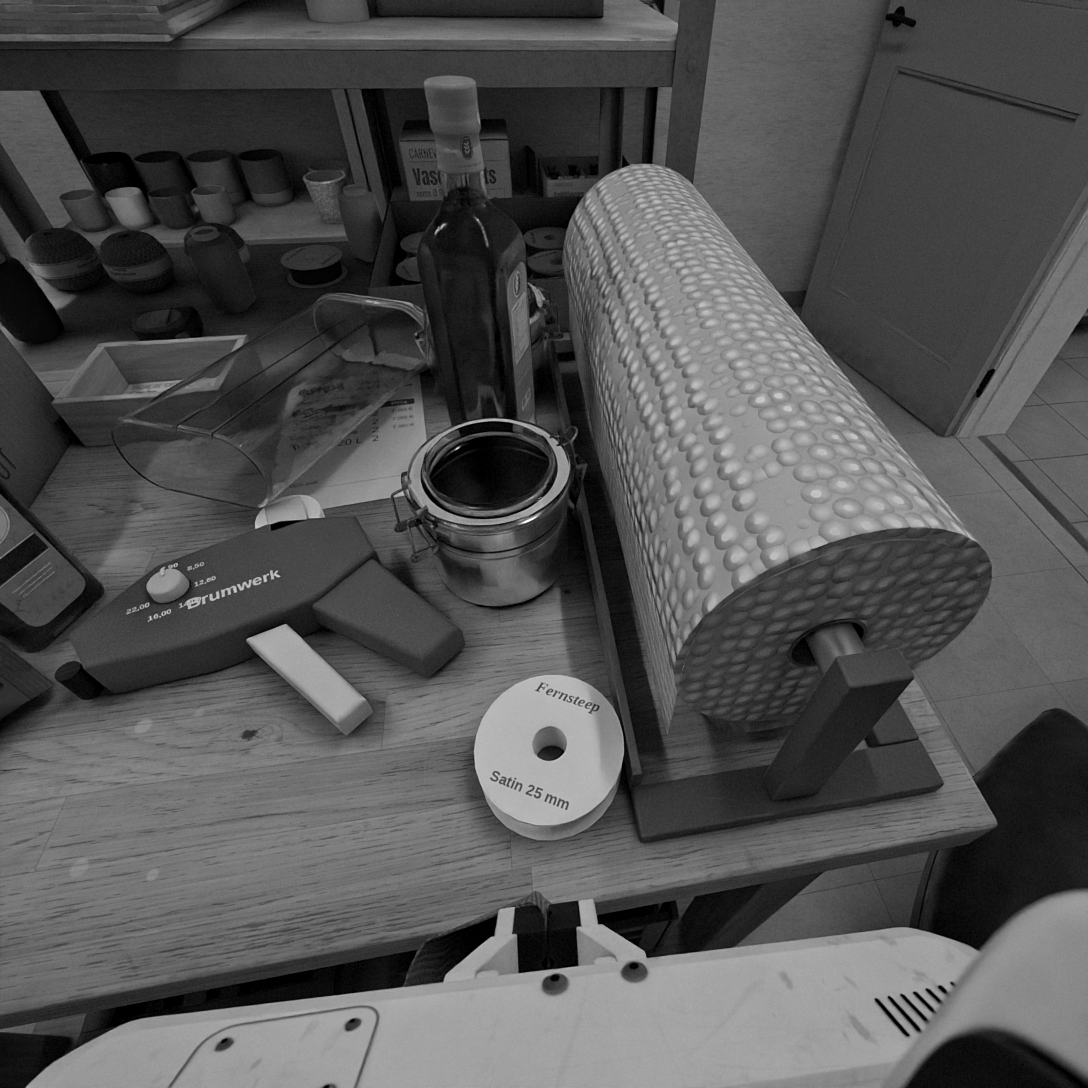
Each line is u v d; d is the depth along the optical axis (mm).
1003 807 737
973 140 1717
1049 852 682
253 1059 108
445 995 122
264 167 1869
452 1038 110
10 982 290
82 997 288
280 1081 103
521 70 545
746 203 2368
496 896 321
